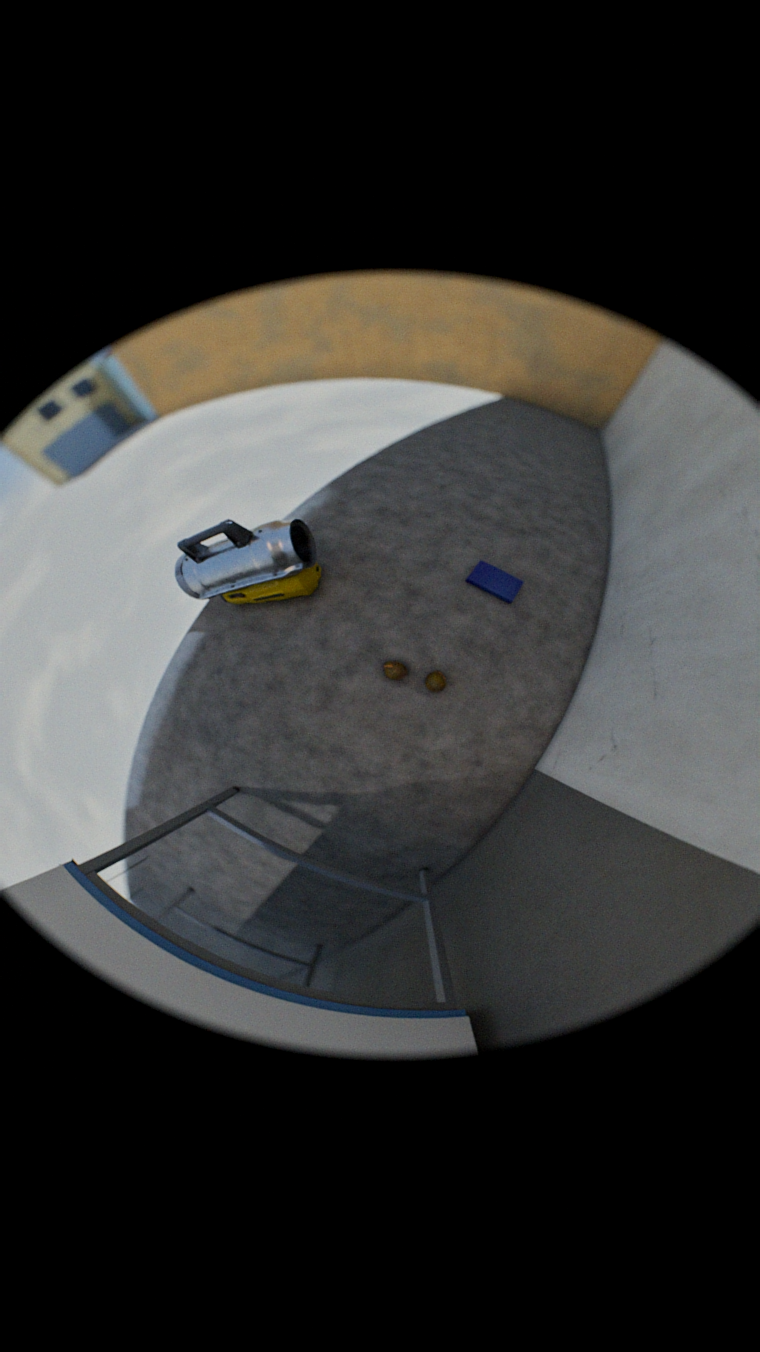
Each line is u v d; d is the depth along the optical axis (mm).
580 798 510
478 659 881
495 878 511
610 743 542
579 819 456
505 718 844
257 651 884
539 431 1282
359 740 832
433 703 854
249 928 594
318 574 857
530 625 904
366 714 847
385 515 996
